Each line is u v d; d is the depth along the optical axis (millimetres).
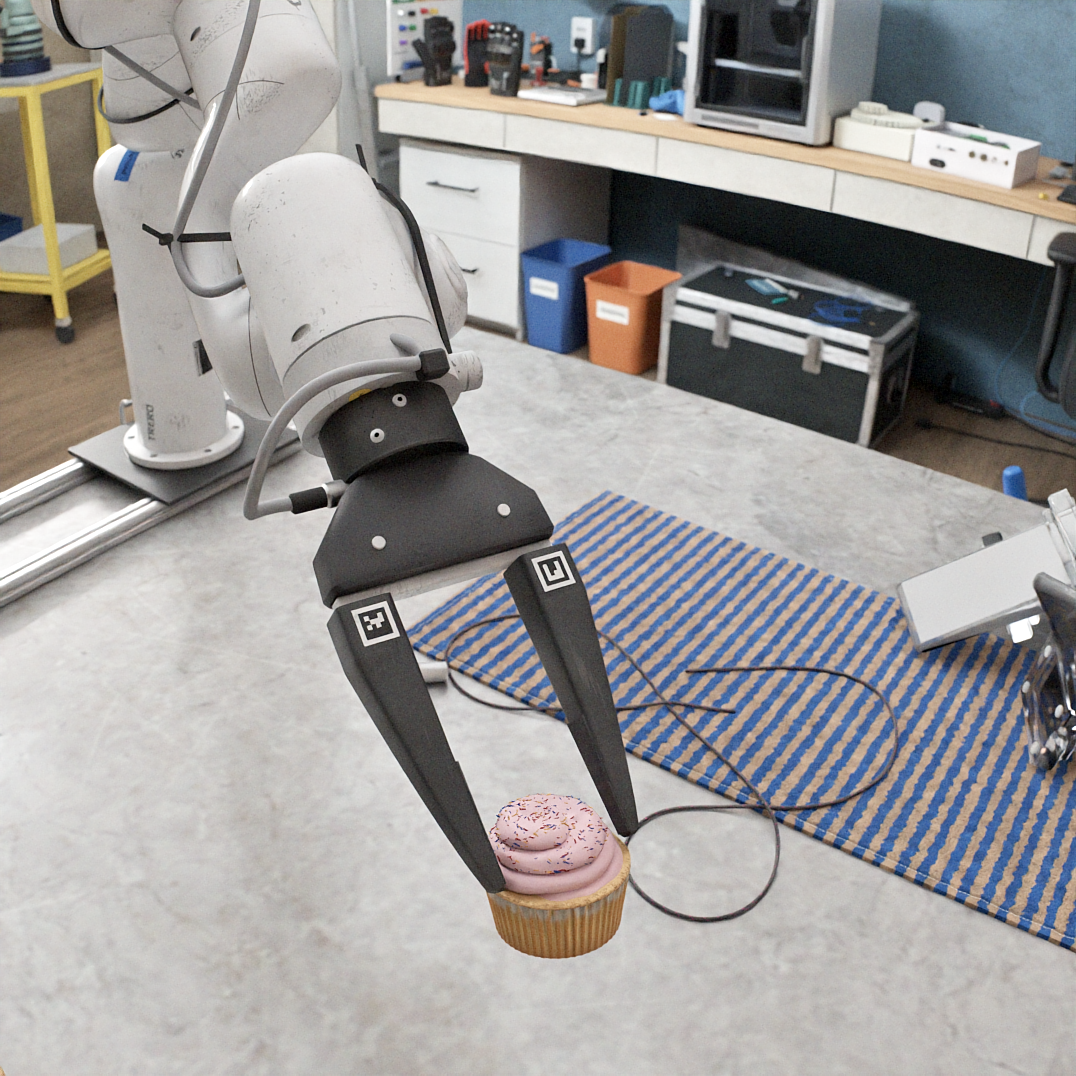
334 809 697
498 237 3308
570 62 3535
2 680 789
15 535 971
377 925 616
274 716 774
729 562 961
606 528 1005
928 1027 554
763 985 584
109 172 898
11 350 3363
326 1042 543
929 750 751
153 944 591
